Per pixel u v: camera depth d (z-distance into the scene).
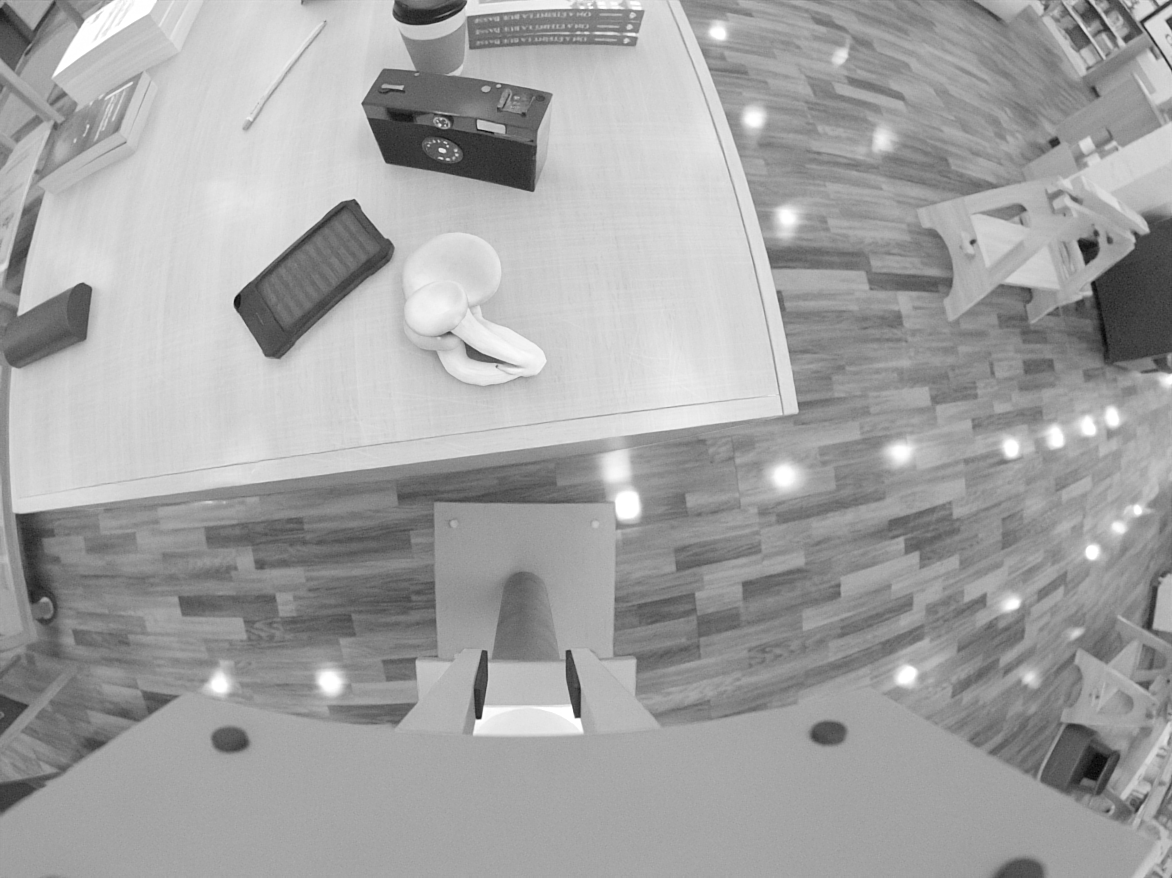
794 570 1.224
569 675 0.147
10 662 0.834
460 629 1.116
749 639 1.200
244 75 0.365
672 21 0.419
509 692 0.436
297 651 1.076
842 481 1.254
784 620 1.213
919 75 1.451
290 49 0.372
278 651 1.070
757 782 0.053
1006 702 1.305
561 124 0.395
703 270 0.398
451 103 0.296
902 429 1.288
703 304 0.396
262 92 0.366
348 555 1.110
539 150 0.339
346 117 0.374
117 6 0.257
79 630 0.972
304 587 1.091
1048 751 1.328
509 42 0.389
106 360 0.335
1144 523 1.520
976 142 1.460
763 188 1.287
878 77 1.407
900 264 1.330
